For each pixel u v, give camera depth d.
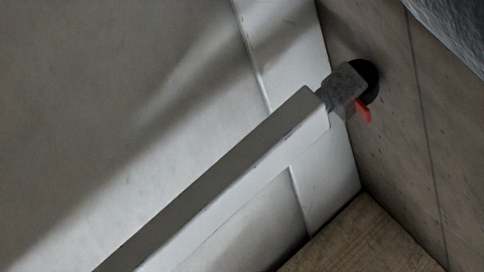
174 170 1.128
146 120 1.063
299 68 1.153
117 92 1.018
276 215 1.289
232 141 1.165
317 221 1.328
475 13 0.069
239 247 1.274
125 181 1.088
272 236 1.306
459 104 0.929
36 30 0.920
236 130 1.160
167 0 0.999
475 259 1.123
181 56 1.049
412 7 0.078
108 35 0.975
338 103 1.042
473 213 1.051
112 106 1.023
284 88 1.154
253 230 1.274
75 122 1.003
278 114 1.045
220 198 1.006
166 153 1.107
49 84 0.960
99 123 1.024
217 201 1.005
